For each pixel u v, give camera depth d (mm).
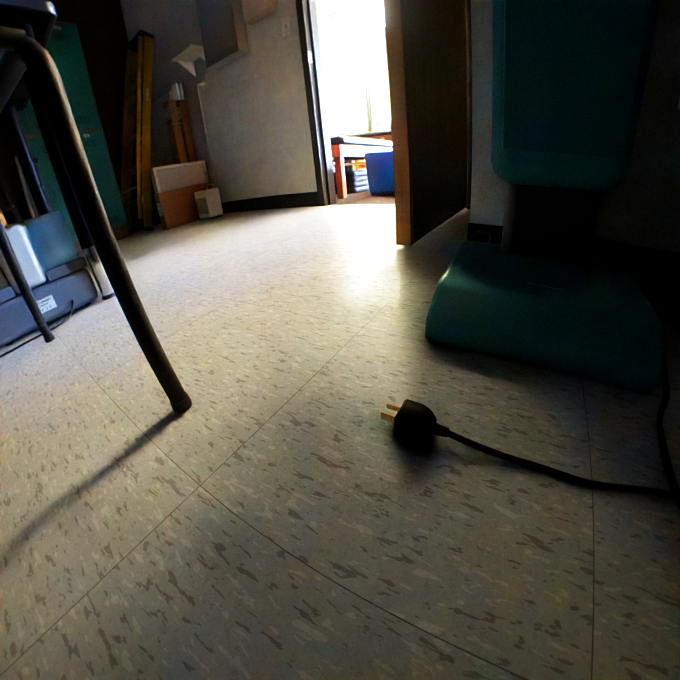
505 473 216
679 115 296
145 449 272
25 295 464
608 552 144
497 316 339
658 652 93
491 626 127
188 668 118
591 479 192
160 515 208
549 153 314
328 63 4328
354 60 4899
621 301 294
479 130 490
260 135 1841
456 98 953
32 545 174
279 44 1412
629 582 125
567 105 271
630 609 113
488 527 181
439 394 309
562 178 325
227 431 291
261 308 544
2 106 206
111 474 243
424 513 200
